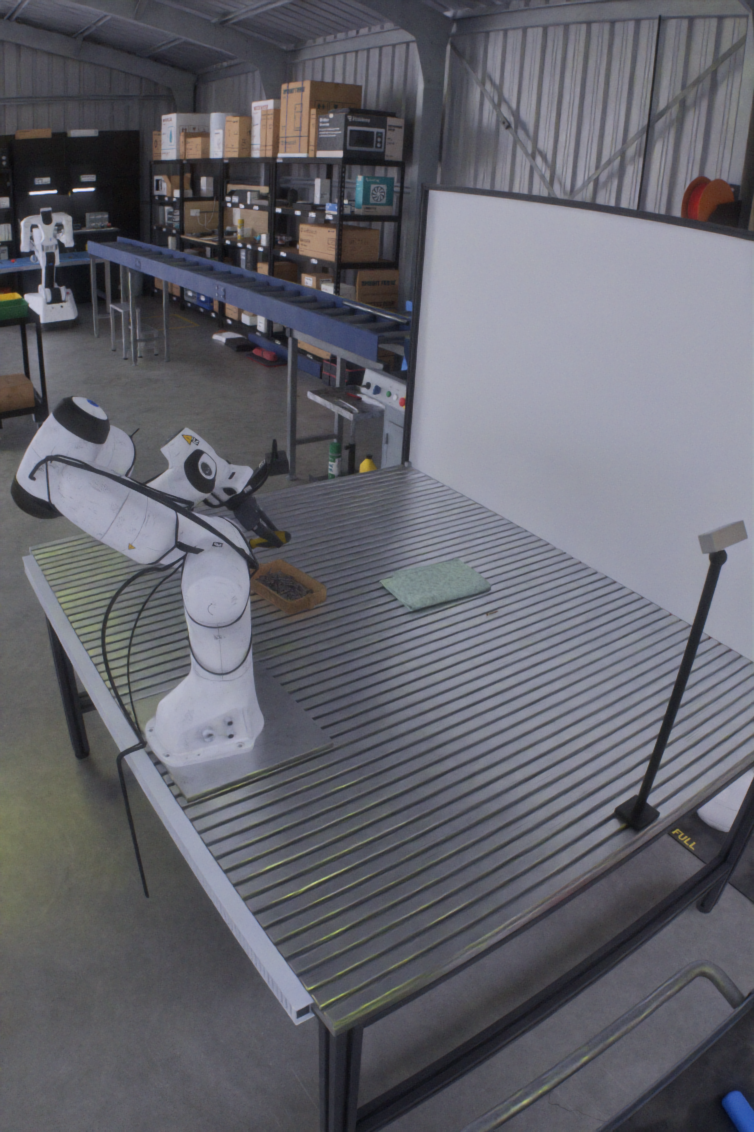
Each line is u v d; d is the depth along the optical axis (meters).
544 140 5.022
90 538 2.115
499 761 1.445
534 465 2.232
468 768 1.417
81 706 2.325
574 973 1.588
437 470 2.608
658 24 3.865
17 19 7.816
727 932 1.927
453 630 1.824
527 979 1.806
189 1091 1.483
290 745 1.421
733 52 3.598
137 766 1.361
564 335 2.011
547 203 1.902
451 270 2.300
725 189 3.595
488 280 2.185
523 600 1.980
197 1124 1.416
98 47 8.434
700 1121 0.748
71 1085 1.452
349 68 6.623
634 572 2.021
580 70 4.573
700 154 4.071
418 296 2.447
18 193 8.760
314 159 5.888
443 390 2.479
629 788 1.400
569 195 4.994
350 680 1.633
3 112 8.337
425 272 2.399
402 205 6.051
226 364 6.771
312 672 1.649
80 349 7.185
